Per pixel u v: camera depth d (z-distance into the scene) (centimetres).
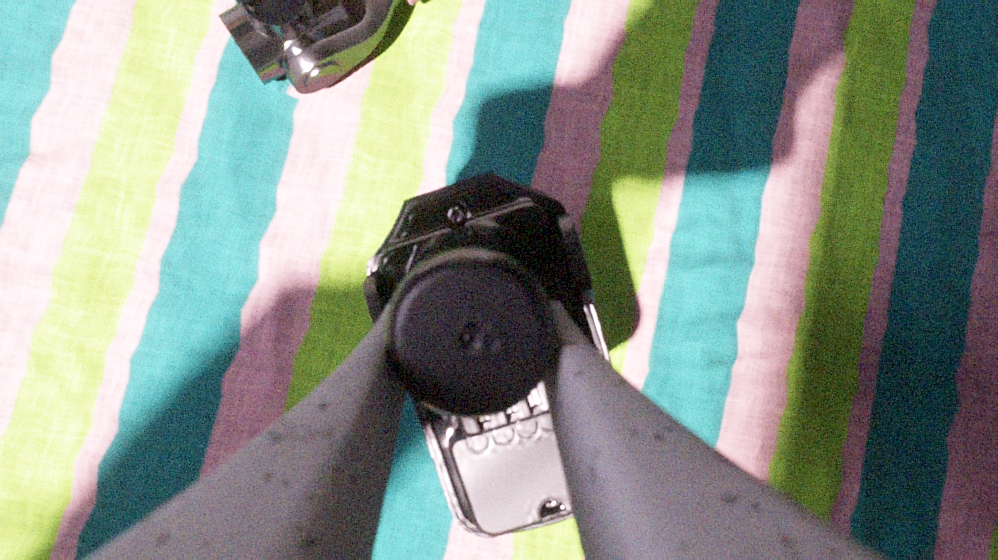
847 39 29.0
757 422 26.8
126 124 26.2
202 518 6.2
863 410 27.2
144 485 24.8
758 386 27.0
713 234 27.6
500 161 27.2
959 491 27.2
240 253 26.0
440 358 10.3
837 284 27.7
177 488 24.9
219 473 7.0
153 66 26.6
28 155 25.8
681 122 28.0
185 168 26.2
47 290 25.3
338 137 26.8
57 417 24.8
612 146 27.7
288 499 6.5
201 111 26.5
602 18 28.2
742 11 28.8
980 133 29.0
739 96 28.3
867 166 28.4
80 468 24.7
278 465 7.2
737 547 5.8
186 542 5.9
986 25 29.6
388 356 10.4
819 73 28.7
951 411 27.5
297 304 26.0
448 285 10.1
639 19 28.4
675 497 6.5
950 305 28.0
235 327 25.7
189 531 6.0
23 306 25.2
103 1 26.7
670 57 28.3
